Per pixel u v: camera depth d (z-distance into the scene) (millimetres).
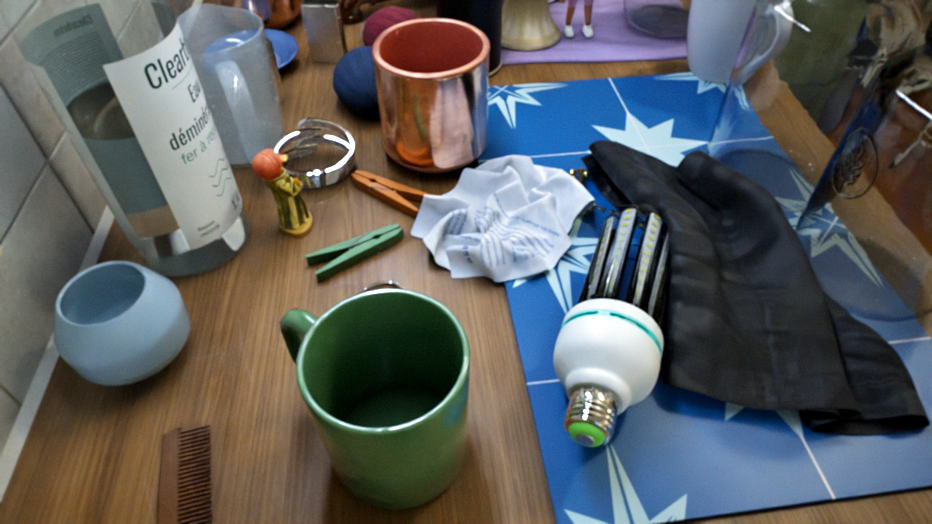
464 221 460
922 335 402
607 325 336
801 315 383
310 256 449
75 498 336
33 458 352
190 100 376
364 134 569
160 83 351
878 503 330
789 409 352
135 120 353
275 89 595
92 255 460
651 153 539
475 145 507
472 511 329
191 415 370
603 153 491
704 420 361
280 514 329
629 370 328
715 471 340
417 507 331
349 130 573
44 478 344
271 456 352
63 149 440
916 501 330
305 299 432
